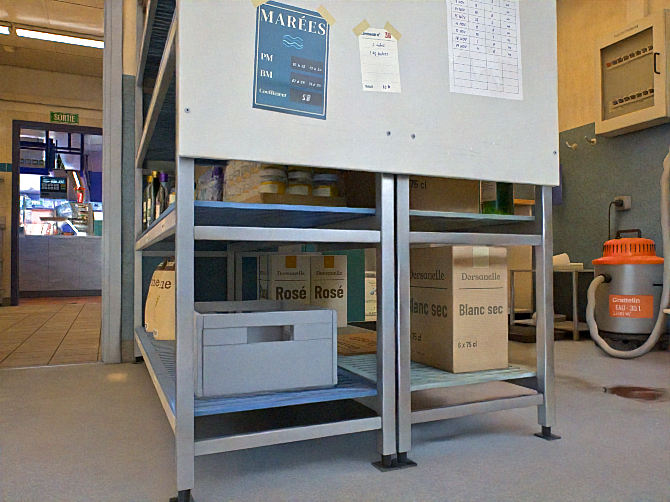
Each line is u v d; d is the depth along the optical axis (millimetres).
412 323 1444
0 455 1165
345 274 2258
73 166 10654
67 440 1267
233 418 1447
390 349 1086
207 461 1127
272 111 969
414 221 1325
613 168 3021
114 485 1004
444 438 1271
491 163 1177
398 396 1094
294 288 2171
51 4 4445
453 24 1142
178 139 900
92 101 6082
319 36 1010
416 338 1424
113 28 2307
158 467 1094
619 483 1001
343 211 1085
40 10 4549
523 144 1217
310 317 1105
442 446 1214
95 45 5091
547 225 1273
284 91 979
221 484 1007
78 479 1032
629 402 1593
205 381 1020
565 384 1841
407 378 1101
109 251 2287
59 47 5318
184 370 916
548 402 1262
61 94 5988
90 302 6325
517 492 965
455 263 1273
